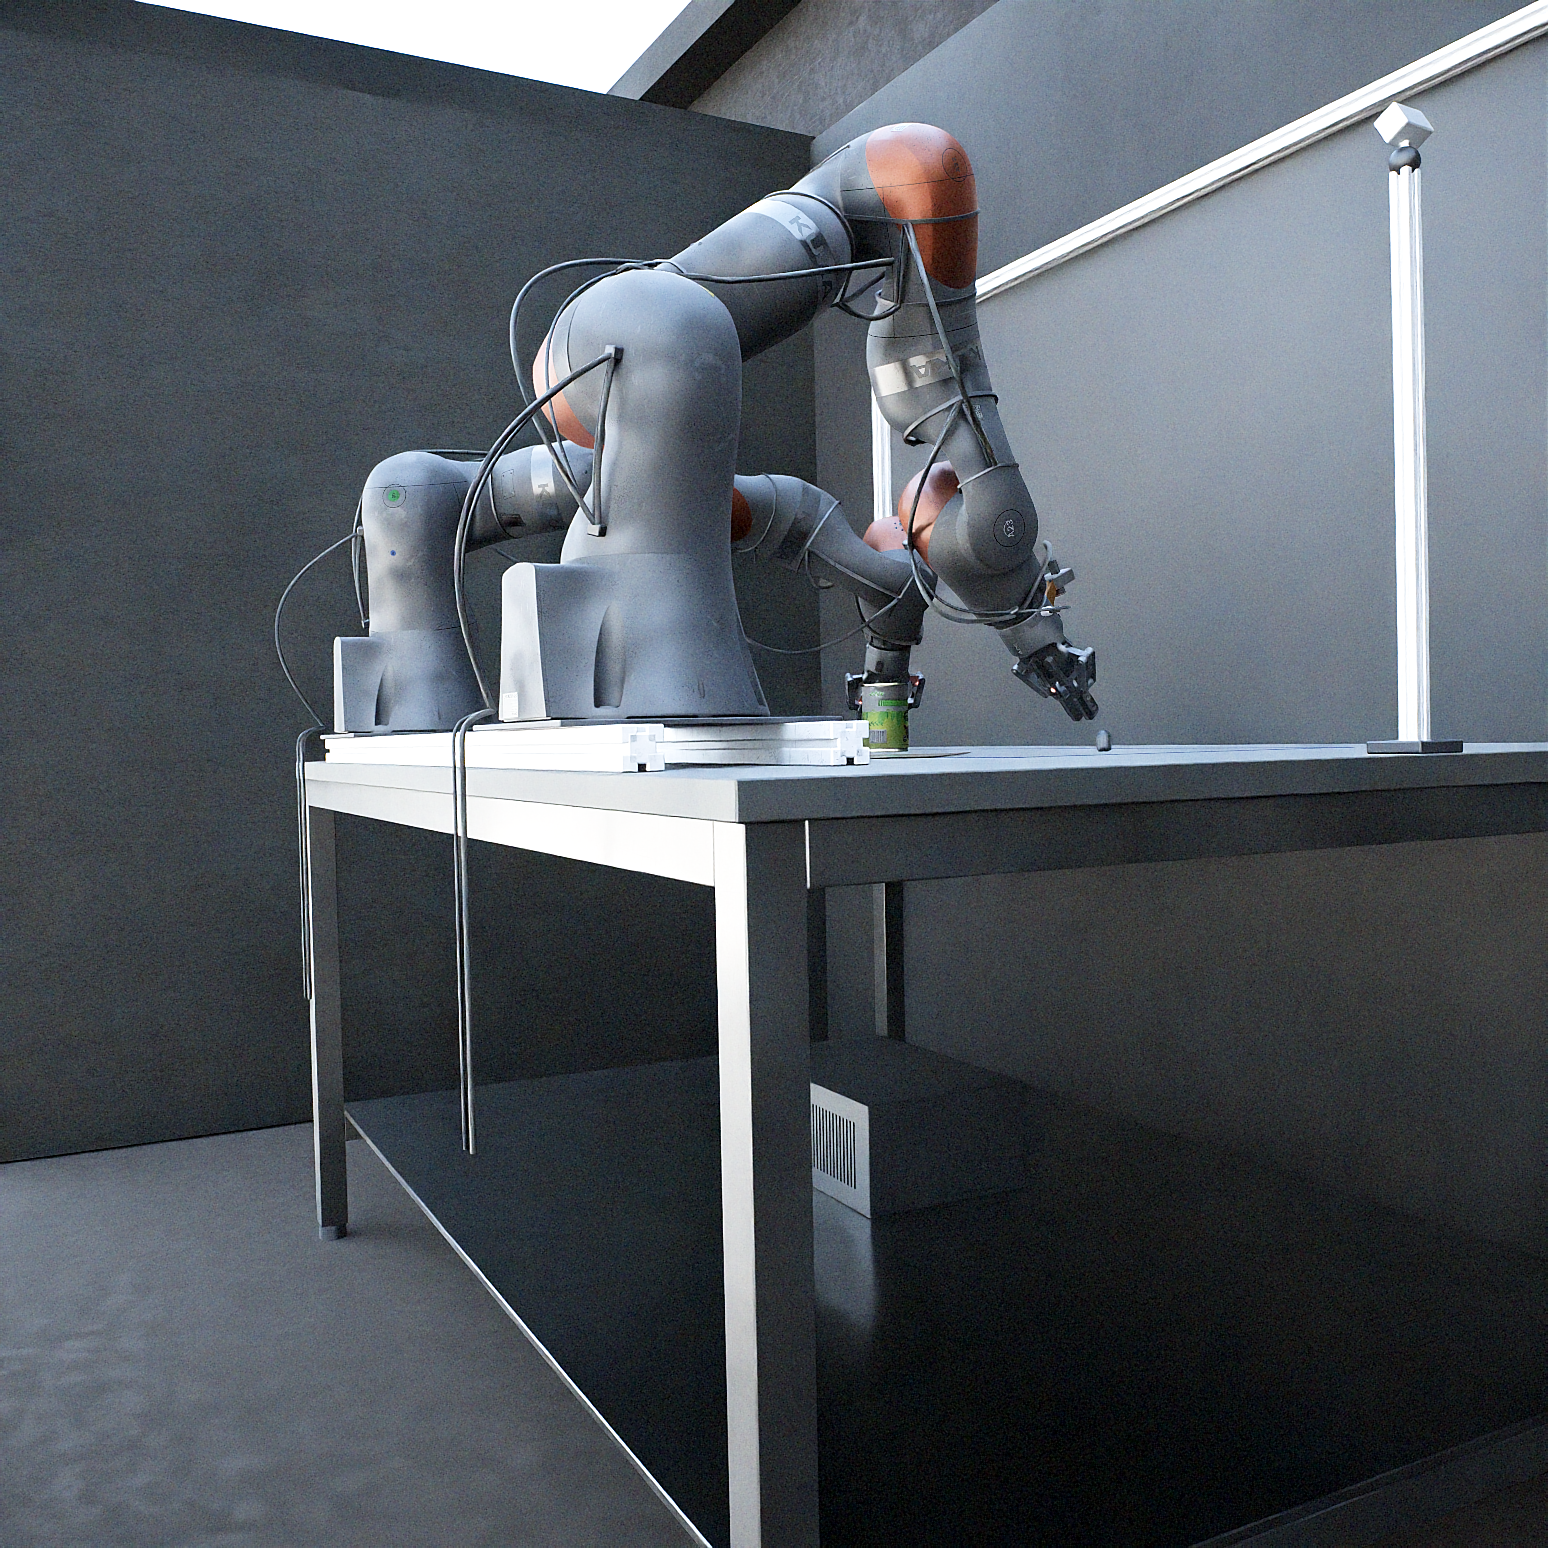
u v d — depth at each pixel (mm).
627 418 1332
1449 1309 1620
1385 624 2024
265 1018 3409
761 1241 977
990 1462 1306
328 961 2624
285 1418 1930
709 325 1340
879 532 2293
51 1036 3189
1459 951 2329
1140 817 1124
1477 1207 2311
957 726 2991
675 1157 2294
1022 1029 3353
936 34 3852
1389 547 2014
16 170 3133
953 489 1677
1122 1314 1634
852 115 3885
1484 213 1860
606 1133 2443
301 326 3430
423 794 1791
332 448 3468
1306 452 2142
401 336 3544
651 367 1319
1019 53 3249
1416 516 1294
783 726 1347
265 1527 1656
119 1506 1705
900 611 2273
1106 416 2543
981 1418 1392
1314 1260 1783
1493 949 2275
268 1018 3412
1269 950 2686
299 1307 2317
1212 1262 1786
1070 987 3197
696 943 3949
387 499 2156
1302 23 2544
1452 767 1275
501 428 3669
